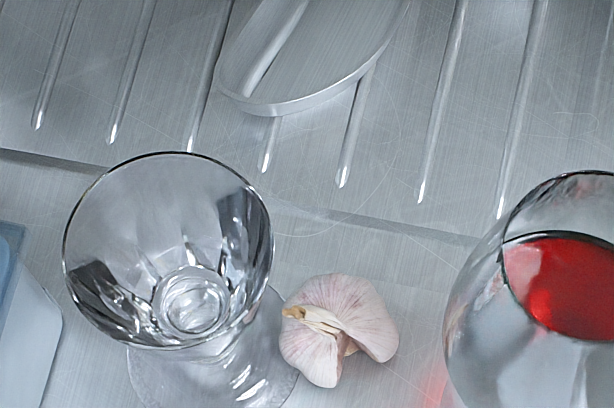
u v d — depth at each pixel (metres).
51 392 0.706
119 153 0.744
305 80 0.749
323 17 0.758
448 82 0.751
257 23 0.730
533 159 0.743
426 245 0.724
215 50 0.755
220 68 0.714
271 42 0.751
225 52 0.716
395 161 0.743
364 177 0.741
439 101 0.748
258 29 0.735
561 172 0.741
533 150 0.744
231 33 0.760
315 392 0.706
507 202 0.737
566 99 0.751
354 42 0.754
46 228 0.726
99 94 0.752
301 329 0.678
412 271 0.721
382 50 0.741
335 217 0.730
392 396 0.705
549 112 0.750
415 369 0.709
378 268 0.721
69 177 0.733
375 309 0.679
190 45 0.759
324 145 0.745
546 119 0.749
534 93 0.752
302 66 0.751
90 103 0.751
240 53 0.730
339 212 0.735
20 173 0.734
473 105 0.750
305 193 0.738
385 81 0.754
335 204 0.737
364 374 0.708
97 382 0.707
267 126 0.745
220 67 0.714
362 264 0.722
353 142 0.743
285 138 0.746
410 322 0.714
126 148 0.744
